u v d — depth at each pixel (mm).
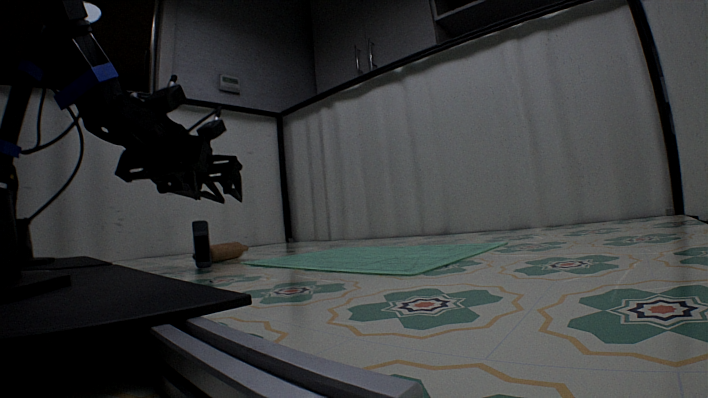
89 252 961
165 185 462
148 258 1066
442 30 1598
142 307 160
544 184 858
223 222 1341
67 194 922
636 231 485
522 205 902
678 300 161
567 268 317
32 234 831
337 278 443
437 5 1561
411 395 76
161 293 200
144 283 246
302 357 105
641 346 123
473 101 990
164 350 127
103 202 1008
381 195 1221
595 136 763
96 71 313
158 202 1160
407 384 80
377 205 1236
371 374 88
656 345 119
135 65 3272
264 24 1873
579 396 101
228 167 634
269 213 1507
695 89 399
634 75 686
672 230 421
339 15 1923
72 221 924
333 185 1380
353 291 351
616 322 157
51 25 289
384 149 1213
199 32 1557
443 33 1600
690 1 315
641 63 669
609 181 740
